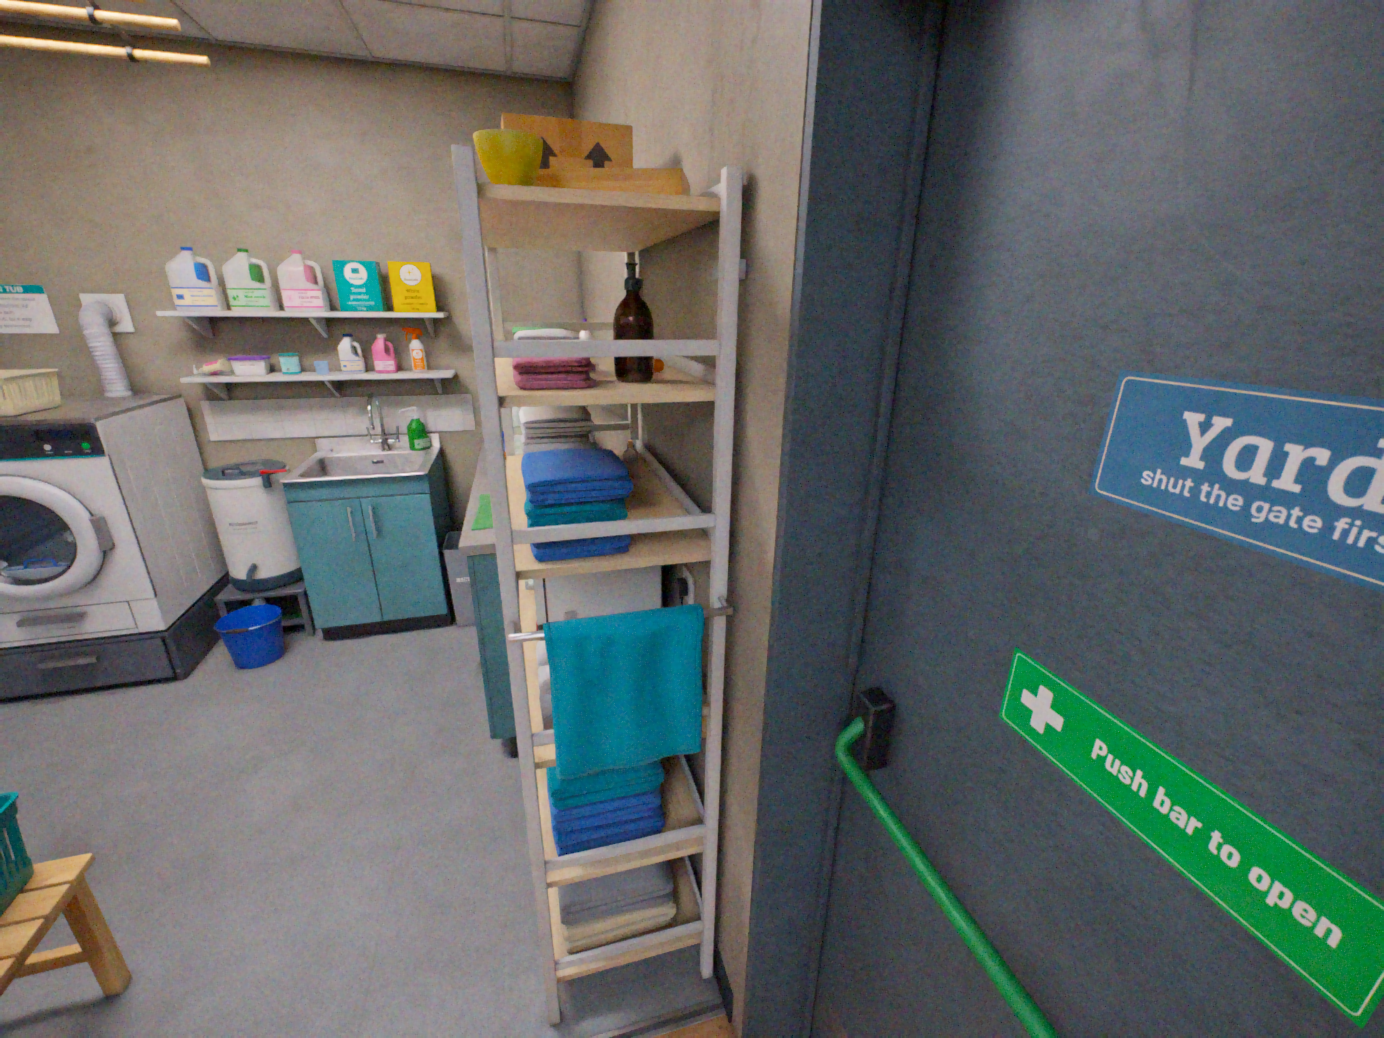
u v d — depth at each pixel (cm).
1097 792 59.3
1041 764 65.9
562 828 133.7
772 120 81.6
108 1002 145.9
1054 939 66.2
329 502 274.4
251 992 148.4
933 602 81.7
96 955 142.6
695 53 110.4
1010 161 63.2
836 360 83.0
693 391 101.7
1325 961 42.5
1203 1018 51.2
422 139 284.8
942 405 76.7
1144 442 51.9
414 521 287.8
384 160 283.6
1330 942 42.1
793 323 81.0
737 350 102.0
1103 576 56.8
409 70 274.8
